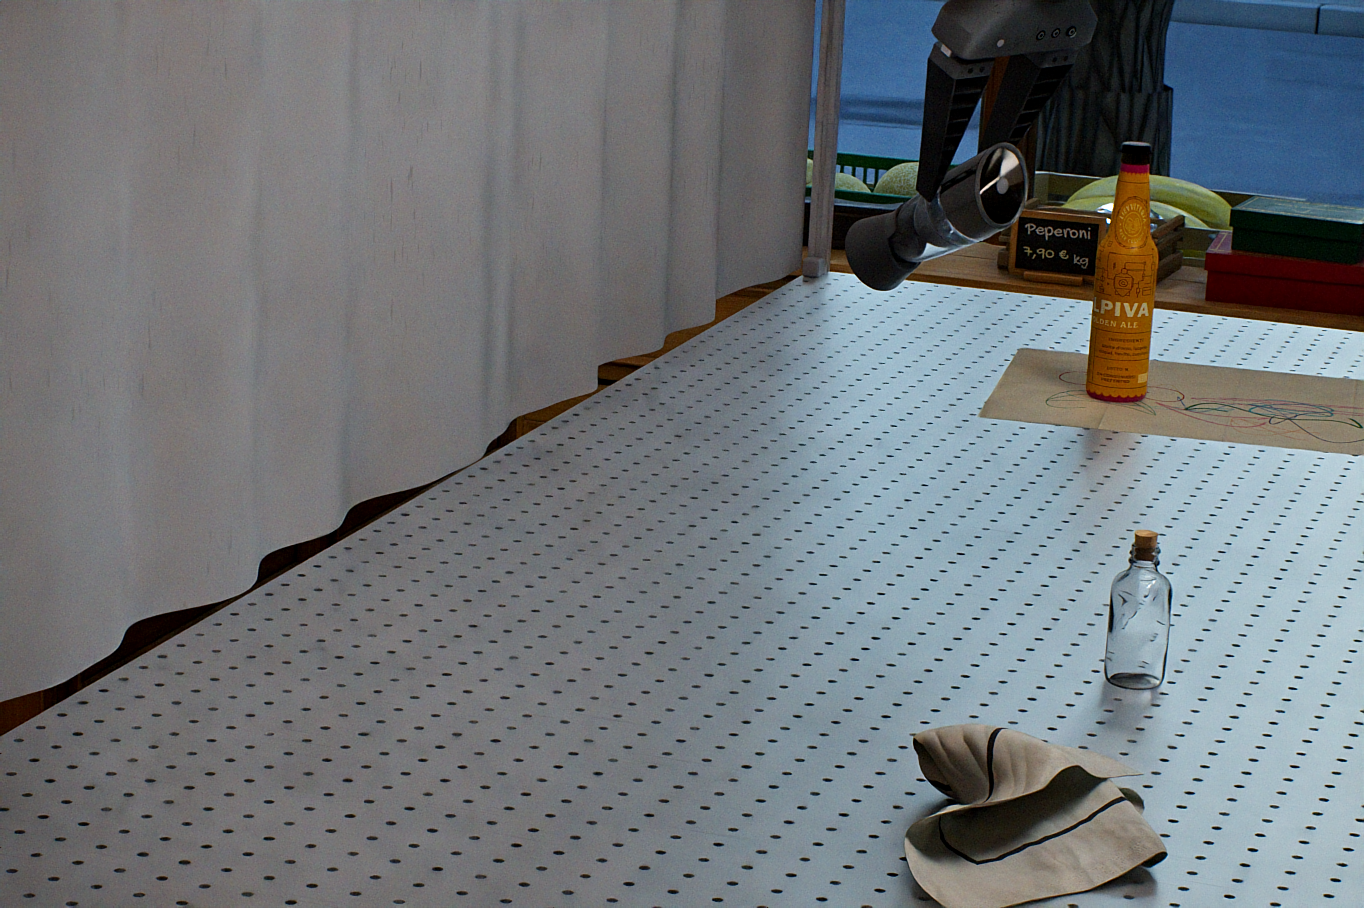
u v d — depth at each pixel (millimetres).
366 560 2288
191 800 1817
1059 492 2561
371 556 2298
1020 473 2613
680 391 2836
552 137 2690
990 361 3010
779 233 3321
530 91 2646
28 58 1878
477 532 2371
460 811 1820
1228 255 3890
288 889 1698
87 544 2011
